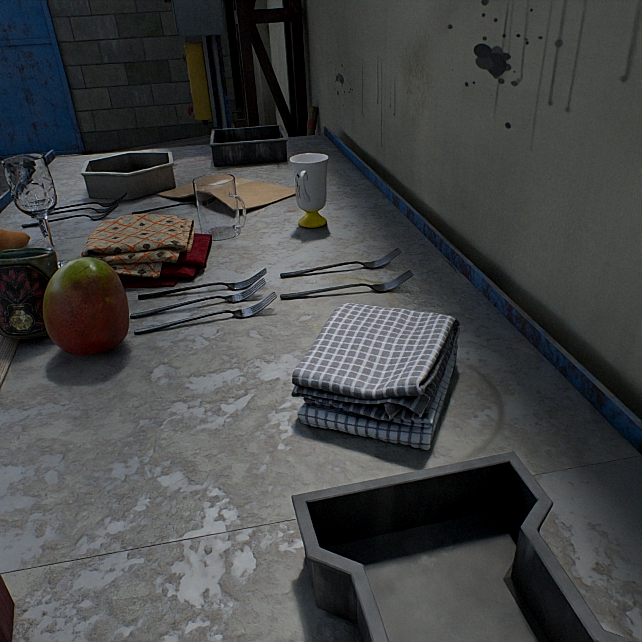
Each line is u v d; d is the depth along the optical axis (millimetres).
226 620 405
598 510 474
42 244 1099
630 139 567
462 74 925
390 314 646
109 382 674
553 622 360
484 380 642
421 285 863
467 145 941
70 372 697
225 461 547
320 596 398
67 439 587
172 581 435
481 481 446
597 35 594
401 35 1188
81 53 5108
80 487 526
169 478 531
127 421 608
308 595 419
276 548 456
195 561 449
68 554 461
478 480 444
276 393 639
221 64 1942
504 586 411
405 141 1252
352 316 647
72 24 4988
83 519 492
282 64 3181
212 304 840
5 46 4952
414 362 550
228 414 610
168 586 431
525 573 389
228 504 499
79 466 551
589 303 669
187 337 759
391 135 1348
